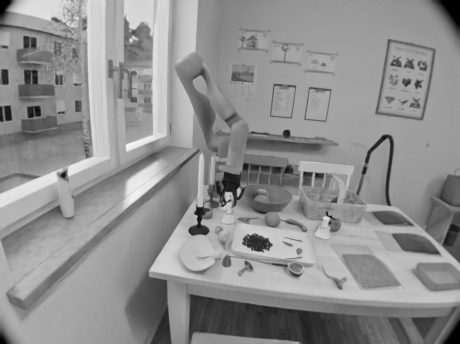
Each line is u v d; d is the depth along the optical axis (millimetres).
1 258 391
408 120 2334
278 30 2258
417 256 889
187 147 1749
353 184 2616
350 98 2357
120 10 917
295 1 2155
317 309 769
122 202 824
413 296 680
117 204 807
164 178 1109
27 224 631
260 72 2400
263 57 2353
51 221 662
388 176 2345
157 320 1312
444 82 2161
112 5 859
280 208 1135
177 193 1507
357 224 1134
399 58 2167
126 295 938
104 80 907
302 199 1235
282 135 2531
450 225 2407
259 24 2264
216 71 2362
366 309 746
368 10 2083
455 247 1272
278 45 2299
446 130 2297
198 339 819
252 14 2243
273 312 1491
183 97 1644
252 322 1410
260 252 870
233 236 966
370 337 1310
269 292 705
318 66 2308
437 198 2389
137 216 982
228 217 1051
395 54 2162
